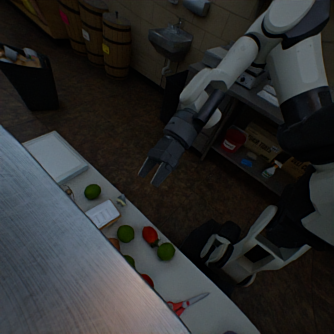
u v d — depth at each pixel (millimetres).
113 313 209
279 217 698
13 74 1777
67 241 242
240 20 1829
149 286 232
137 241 733
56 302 206
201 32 2095
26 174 286
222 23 1927
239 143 1865
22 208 255
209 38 2074
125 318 208
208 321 627
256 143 2016
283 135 485
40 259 224
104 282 224
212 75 459
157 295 228
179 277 687
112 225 749
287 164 1959
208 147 2026
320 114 406
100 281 223
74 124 2111
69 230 251
